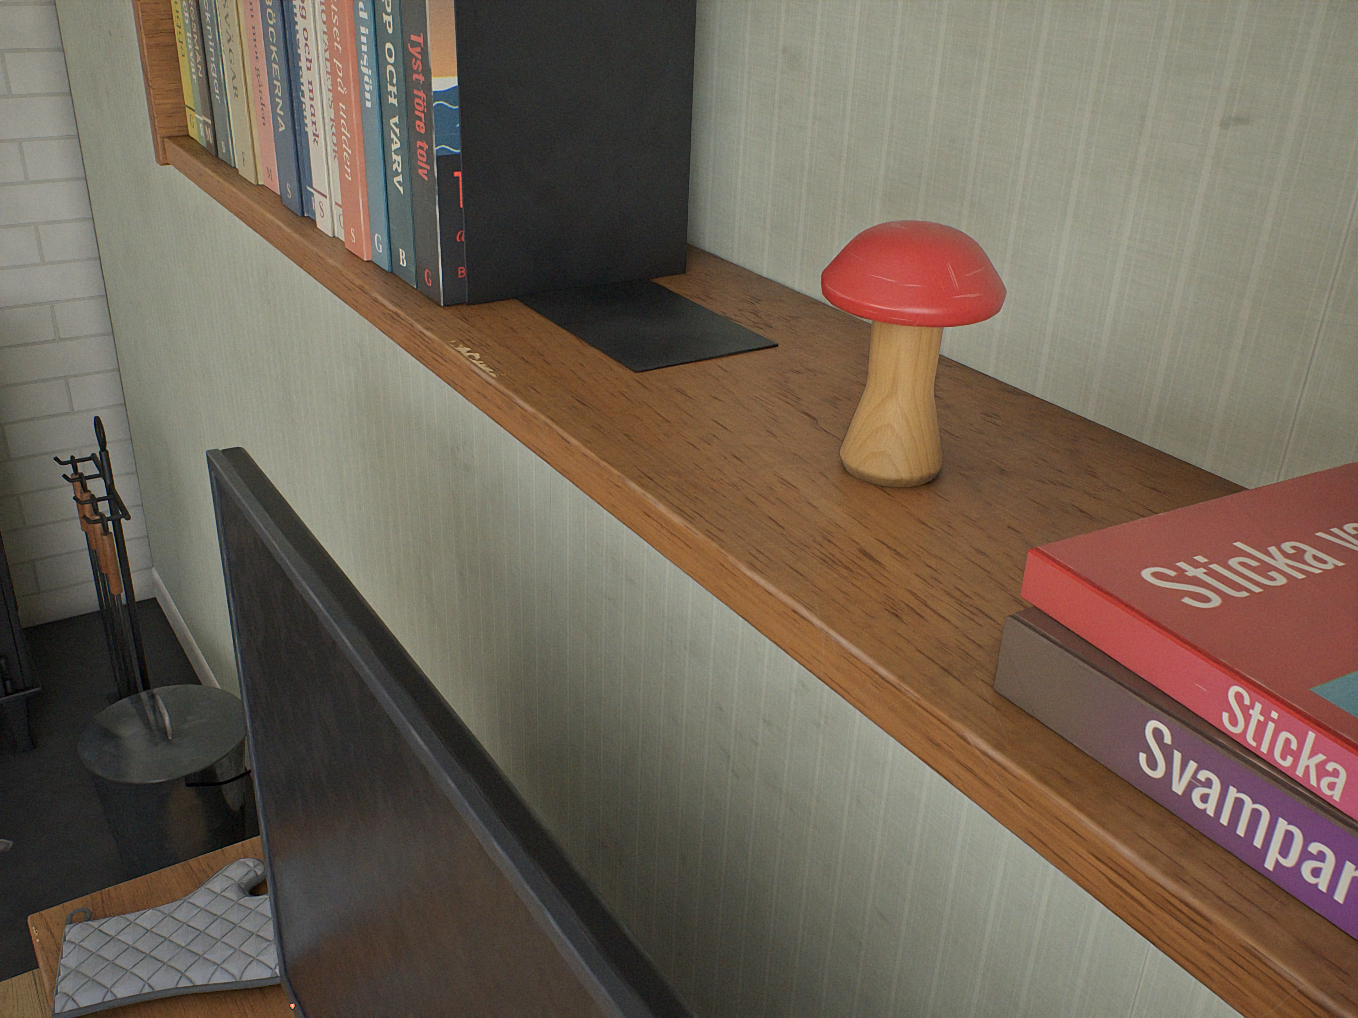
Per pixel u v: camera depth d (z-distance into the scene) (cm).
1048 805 28.5
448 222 56.3
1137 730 28.2
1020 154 49.0
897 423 41.7
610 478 43.0
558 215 58.8
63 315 242.2
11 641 215.1
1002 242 50.7
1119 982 54.2
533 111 56.1
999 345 52.1
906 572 37.2
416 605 124.8
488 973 62.6
